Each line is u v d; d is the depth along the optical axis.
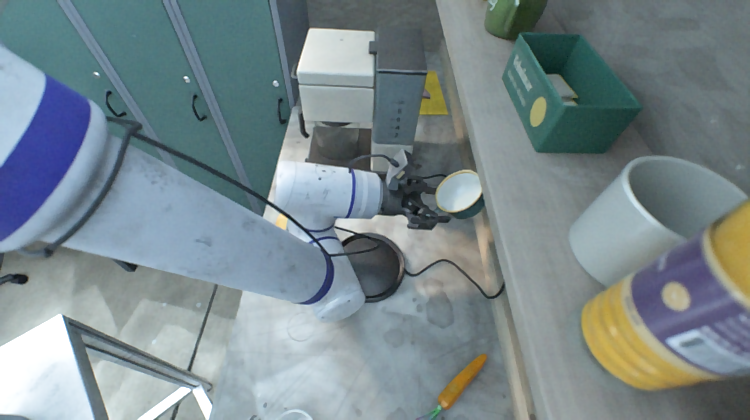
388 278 0.758
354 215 0.614
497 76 0.441
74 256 1.778
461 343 0.691
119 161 0.236
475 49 0.483
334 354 0.669
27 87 0.195
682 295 0.149
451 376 0.652
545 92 0.331
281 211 0.397
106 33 0.964
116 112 1.195
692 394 0.214
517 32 0.492
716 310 0.137
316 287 0.499
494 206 0.305
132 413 1.358
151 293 1.670
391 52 0.714
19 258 1.758
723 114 0.291
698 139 0.312
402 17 1.325
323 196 0.571
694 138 0.316
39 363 0.654
